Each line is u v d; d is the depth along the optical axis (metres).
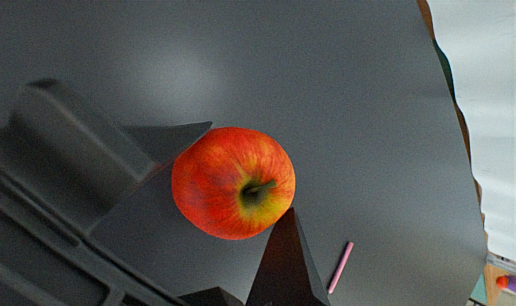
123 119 0.136
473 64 0.278
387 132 0.252
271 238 0.135
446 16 0.252
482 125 0.339
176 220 0.162
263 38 0.168
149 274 0.159
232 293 0.193
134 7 0.127
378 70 0.230
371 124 0.237
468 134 0.480
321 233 0.229
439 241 0.380
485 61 0.265
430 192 0.327
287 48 0.178
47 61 0.113
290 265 0.114
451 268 0.443
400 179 0.280
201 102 0.156
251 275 0.199
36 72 0.111
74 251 0.050
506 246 0.518
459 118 0.467
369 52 0.220
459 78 0.304
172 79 0.145
